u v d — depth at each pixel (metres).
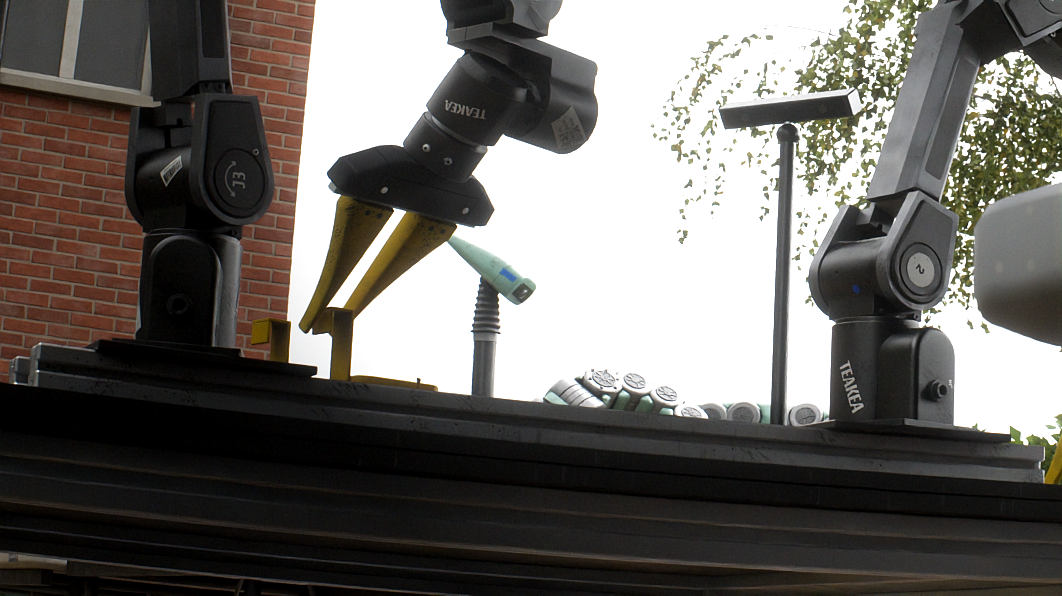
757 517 1.513
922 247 1.656
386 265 1.691
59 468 1.294
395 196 1.645
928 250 1.659
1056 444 6.034
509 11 1.656
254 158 1.429
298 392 1.380
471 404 1.435
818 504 1.527
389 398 1.408
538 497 1.439
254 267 11.282
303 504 1.368
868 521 1.553
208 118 1.406
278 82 11.607
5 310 10.521
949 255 1.675
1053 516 1.617
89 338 10.720
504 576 2.513
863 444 1.570
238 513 1.335
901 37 16.201
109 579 3.957
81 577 3.924
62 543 2.268
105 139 11.027
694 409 5.093
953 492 1.580
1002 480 1.618
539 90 1.685
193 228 1.405
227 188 1.406
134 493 1.305
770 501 1.510
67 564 3.741
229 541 2.355
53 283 10.692
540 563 2.497
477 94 1.636
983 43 1.767
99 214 10.910
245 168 1.421
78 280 10.765
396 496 1.391
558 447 1.444
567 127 1.693
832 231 1.704
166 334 1.351
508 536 1.421
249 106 1.432
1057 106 17.250
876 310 1.642
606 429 1.483
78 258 10.793
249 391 1.368
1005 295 0.685
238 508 1.336
